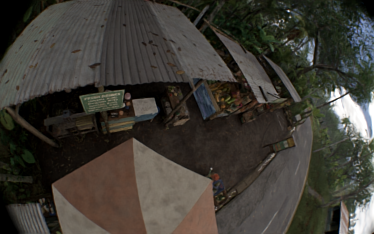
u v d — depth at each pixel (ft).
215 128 15.540
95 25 3.272
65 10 2.473
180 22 6.921
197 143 13.390
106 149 8.507
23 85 1.037
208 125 15.114
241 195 13.597
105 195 2.685
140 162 3.789
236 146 16.423
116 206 2.618
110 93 4.475
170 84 14.369
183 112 10.821
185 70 4.546
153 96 12.621
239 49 12.061
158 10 6.617
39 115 5.208
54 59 1.907
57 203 1.745
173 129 12.515
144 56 3.839
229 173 14.152
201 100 14.658
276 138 24.615
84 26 2.915
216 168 13.471
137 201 2.923
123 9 4.778
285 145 17.280
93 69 2.680
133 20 4.668
